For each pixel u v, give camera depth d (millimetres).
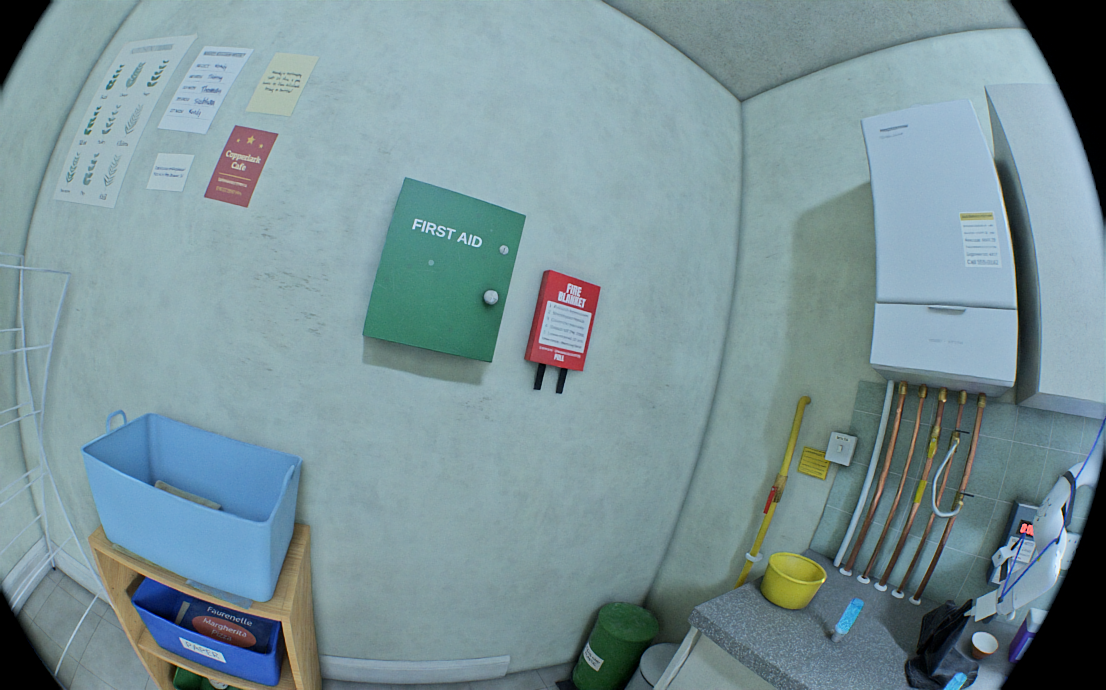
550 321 961
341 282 786
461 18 822
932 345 425
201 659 346
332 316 784
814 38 760
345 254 785
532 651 1084
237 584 410
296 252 735
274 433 736
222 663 370
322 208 750
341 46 702
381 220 812
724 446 1207
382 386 842
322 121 720
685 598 1120
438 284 758
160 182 542
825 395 880
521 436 998
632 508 1190
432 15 787
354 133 759
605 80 1031
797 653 340
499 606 1011
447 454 917
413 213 724
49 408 357
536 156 956
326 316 778
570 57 974
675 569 1222
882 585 462
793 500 885
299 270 742
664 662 795
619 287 1092
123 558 280
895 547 508
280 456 703
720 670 433
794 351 1021
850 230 853
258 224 688
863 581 517
